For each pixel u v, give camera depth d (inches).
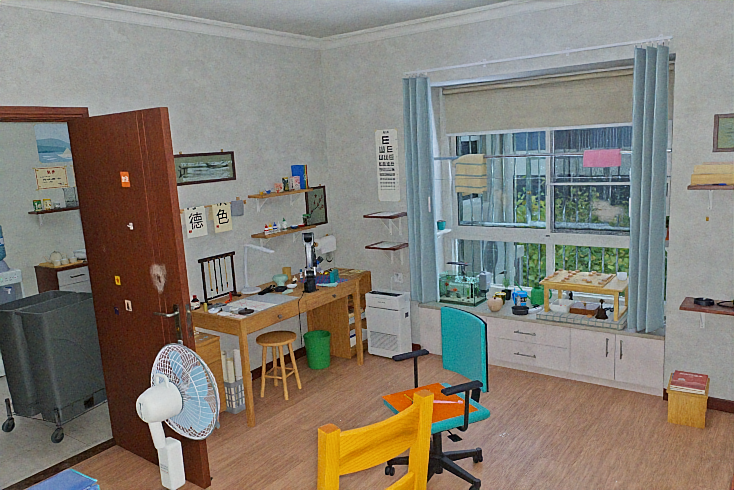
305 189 190.56
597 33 150.18
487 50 167.77
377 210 200.21
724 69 135.88
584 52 152.79
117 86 143.27
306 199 200.17
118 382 141.80
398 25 180.16
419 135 178.82
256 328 153.37
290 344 173.38
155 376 80.19
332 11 159.26
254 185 181.40
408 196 185.24
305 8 154.03
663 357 154.57
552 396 162.10
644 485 119.66
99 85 139.60
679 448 132.59
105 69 140.57
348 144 202.39
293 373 188.93
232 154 172.70
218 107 168.43
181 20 154.73
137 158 119.89
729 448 131.51
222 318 151.70
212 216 167.09
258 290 175.23
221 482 129.31
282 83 188.58
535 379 173.82
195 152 162.91
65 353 152.76
